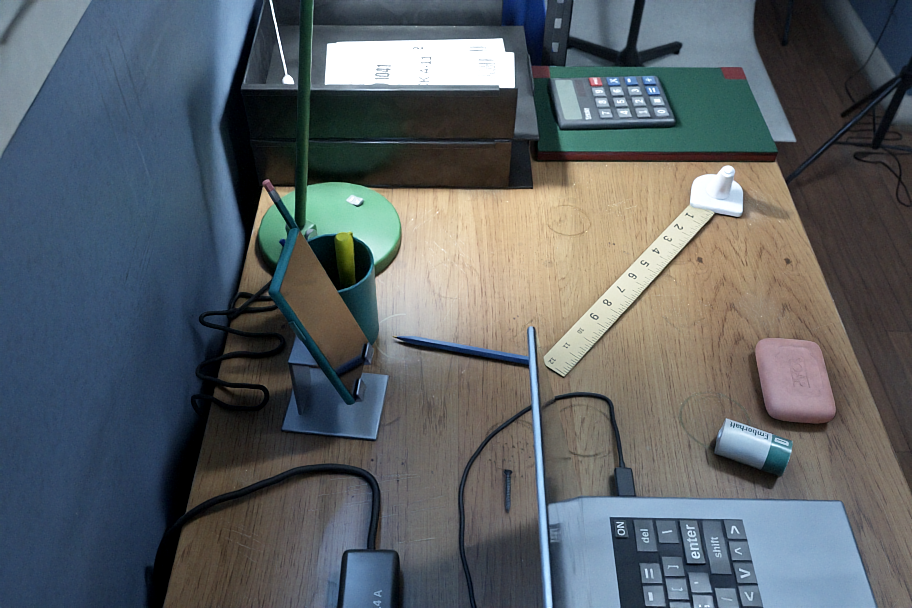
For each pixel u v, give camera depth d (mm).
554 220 990
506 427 795
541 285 920
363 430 786
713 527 709
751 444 749
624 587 673
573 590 539
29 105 495
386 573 667
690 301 907
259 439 782
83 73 600
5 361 498
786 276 935
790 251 962
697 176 1049
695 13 2689
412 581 693
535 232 976
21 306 516
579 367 845
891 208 2158
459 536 718
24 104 488
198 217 883
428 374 836
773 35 2716
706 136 1076
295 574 695
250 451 773
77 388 596
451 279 923
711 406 815
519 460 771
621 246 963
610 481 758
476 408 809
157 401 764
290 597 682
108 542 656
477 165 1000
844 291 1959
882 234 2092
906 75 1966
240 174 1061
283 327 873
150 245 740
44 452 548
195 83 867
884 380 1787
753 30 2735
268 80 1046
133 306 702
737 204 1000
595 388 828
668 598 667
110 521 659
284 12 1120
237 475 756
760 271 940
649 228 984
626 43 2662
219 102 959
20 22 483
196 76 870
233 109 1022
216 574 694
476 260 944
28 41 492
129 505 699
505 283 921
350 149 982
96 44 621
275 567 699
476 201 1011
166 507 793
